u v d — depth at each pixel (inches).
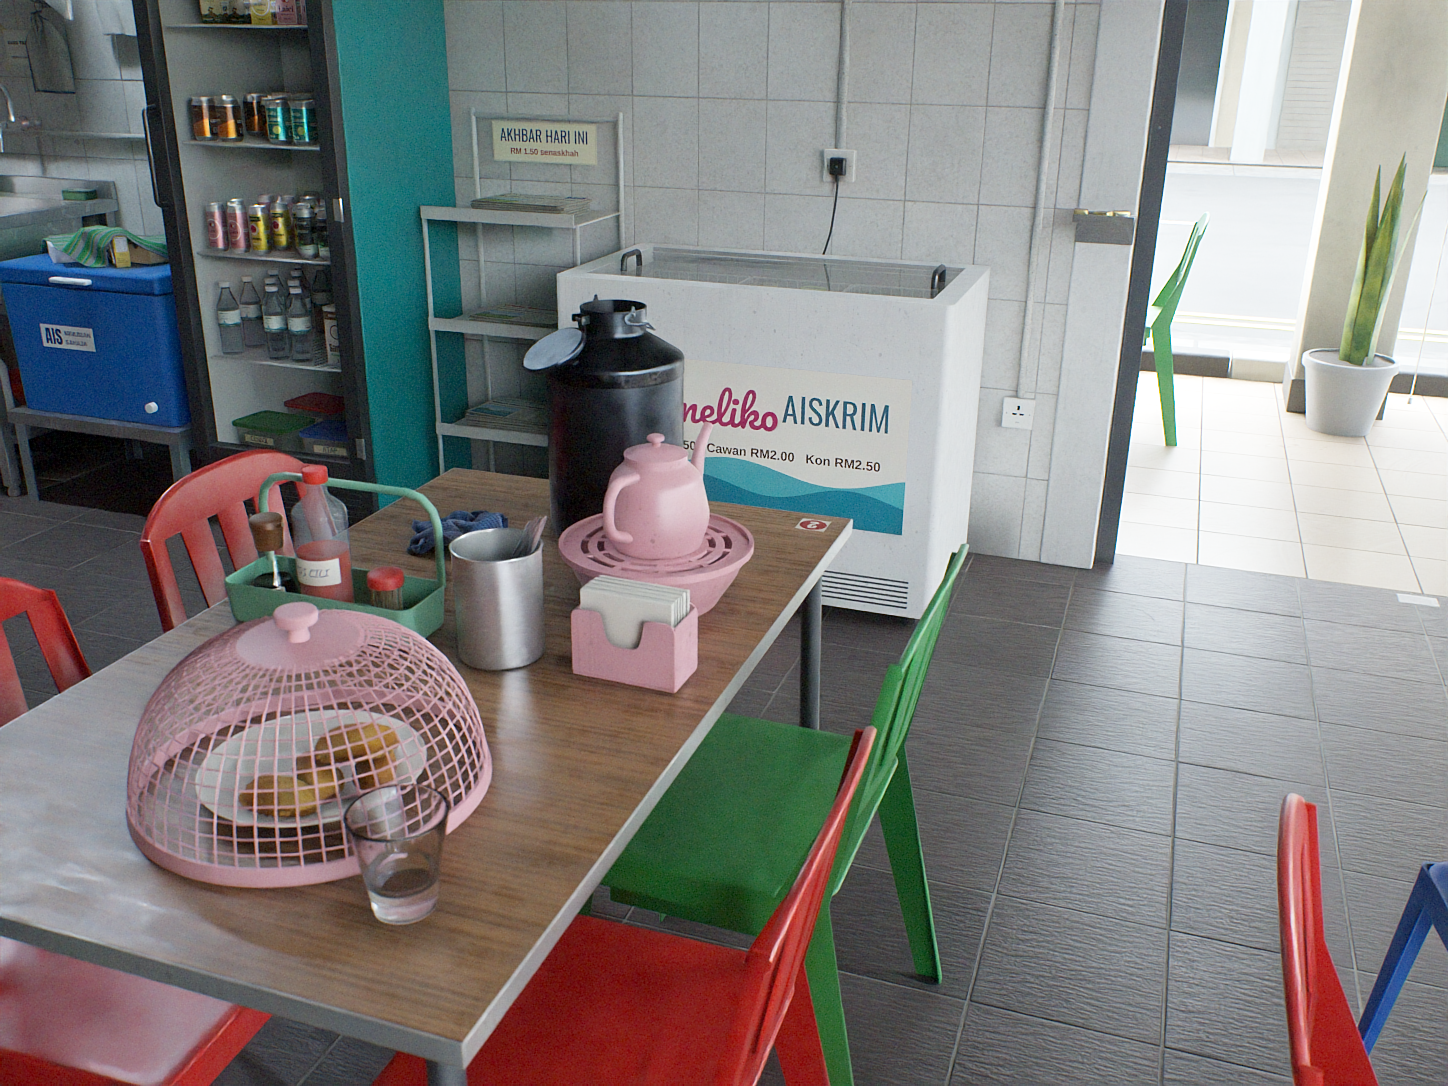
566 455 73.51
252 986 40.61
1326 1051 53.15
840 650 129.76
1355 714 118.74
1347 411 198.17
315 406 164.04
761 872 66.81
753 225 149.23
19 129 178.64
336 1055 78.17
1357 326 195.11
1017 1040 79.98
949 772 108.68
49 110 175.91
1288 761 110.96
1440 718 118.23
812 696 82.42
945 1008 82.50
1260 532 161.68
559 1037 55.93
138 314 152.40
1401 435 201.44
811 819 71.46
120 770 52.12
